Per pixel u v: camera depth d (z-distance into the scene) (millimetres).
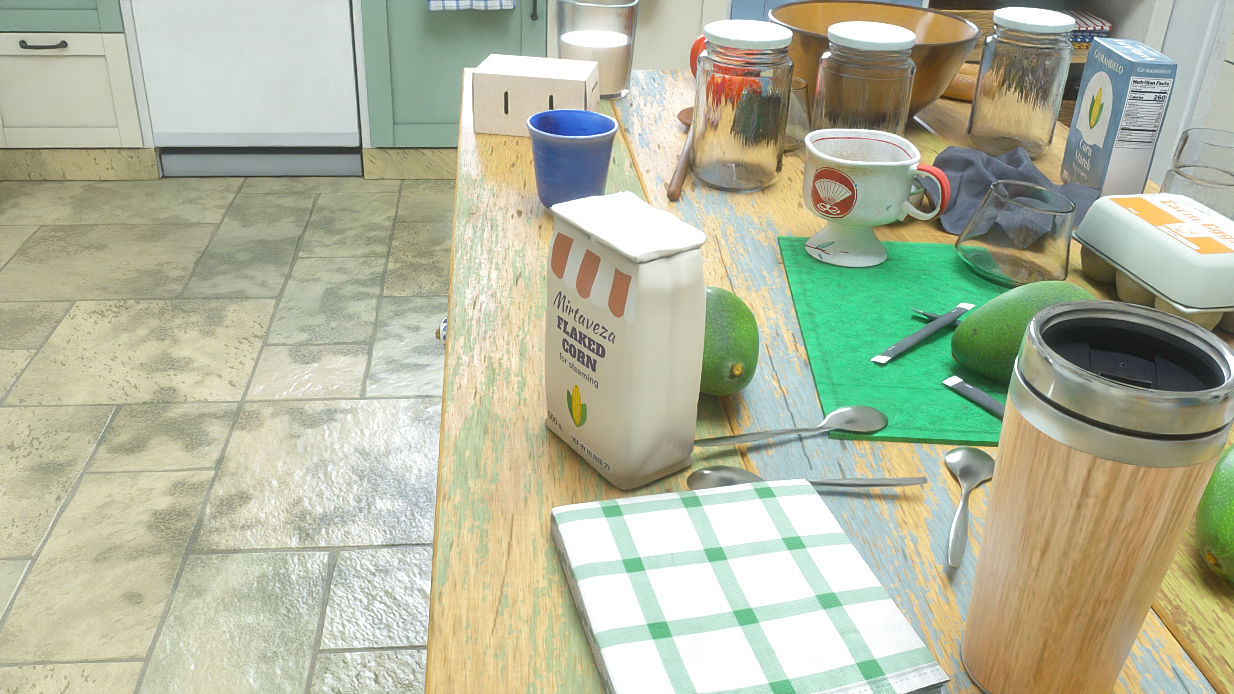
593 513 576
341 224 2953
